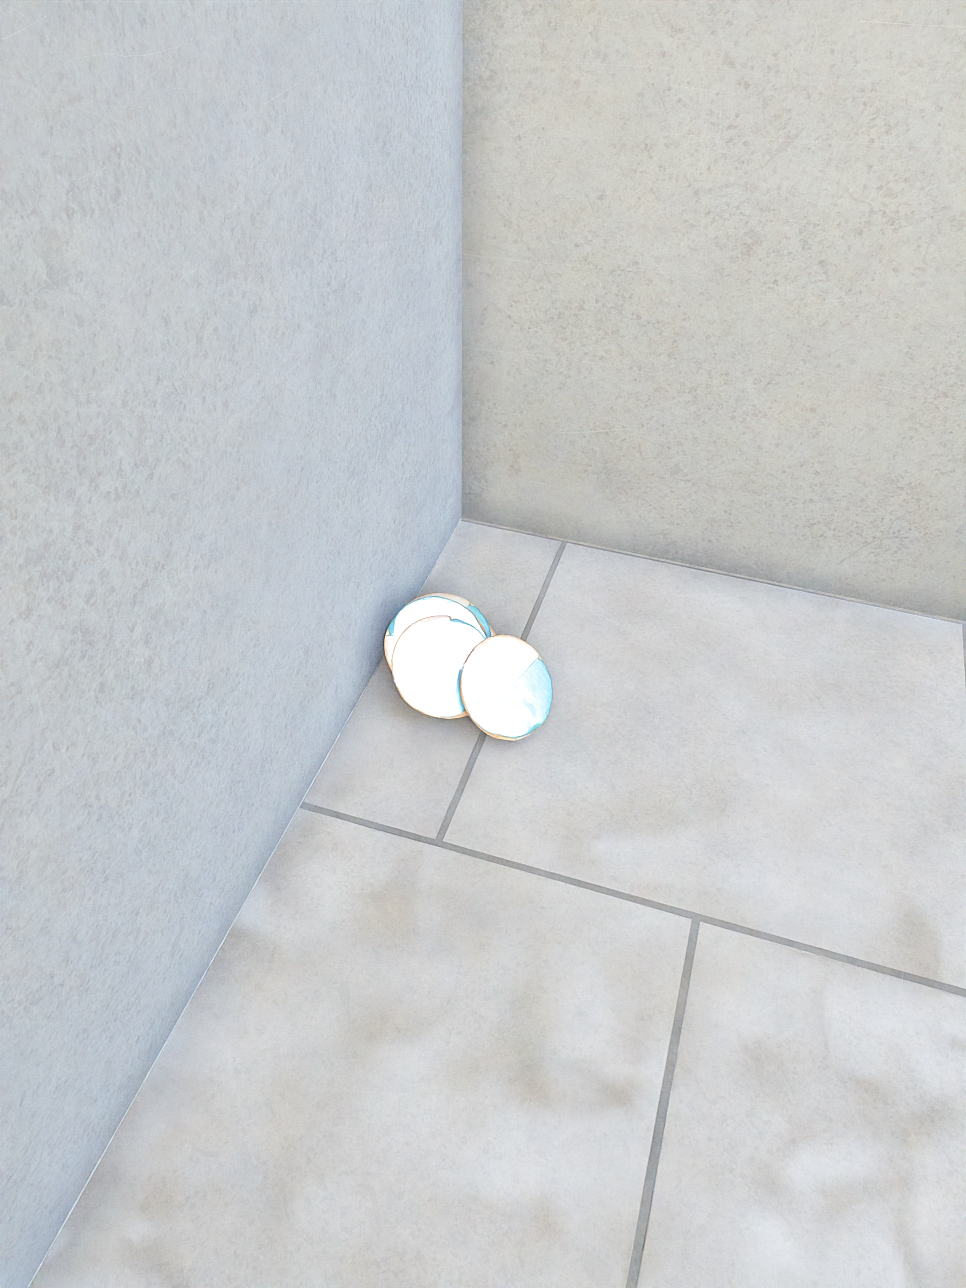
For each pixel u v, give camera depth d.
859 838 0.842
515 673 0.917
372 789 0.873
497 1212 0.627
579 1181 0.641
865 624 1.043
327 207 0.650
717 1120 0.671
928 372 0.881
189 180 0.497
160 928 0.654
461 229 0.926
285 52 0.557
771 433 0.969
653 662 0.996
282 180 0.586
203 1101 0.675
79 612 0.490
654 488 1.055
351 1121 0.666
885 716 0.946
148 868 0.619
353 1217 0.624
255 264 0.578
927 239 0.809
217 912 0.738
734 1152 0.656
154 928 0.645
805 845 0.836
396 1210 0.627
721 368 0.940
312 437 0.710
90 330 0.450
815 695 0.966
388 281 0.781
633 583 1.087
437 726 0.928
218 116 0.508
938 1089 0.688
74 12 0.397
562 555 1.121
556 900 0.794
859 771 0.896
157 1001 0.674
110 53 0.422
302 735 0.825
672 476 1.038
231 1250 0.609
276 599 0.713
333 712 0.887
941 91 0.738
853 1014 0.727
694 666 0.993
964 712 0.952
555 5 0.780
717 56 0.768
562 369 0.994
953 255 0.811
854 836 0.844
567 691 0.964
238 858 0.753
